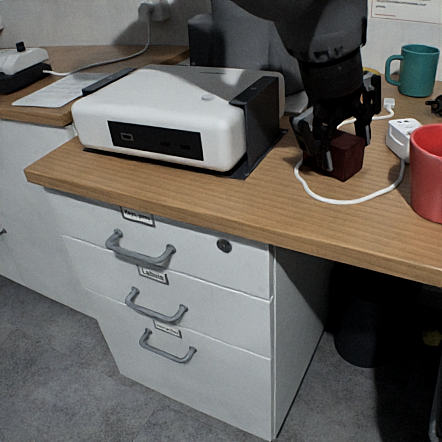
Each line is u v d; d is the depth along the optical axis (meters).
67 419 1.091
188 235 0.627
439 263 0.436
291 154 0.661
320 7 0.378
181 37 1.170
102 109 0.636
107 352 1.273
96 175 0.662
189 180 0.622
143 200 0.598
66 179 0.663
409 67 0.793
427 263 0.438
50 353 1.282
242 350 0.745
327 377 1.138
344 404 1.066
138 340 0.926
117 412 1.103
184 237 0.634
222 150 0.571
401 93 0.843
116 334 0.966
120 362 1.061
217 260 0.629
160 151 0.622
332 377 1.136
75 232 0.782
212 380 0.871
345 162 0.562
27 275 1.366
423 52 0.824
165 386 1.012
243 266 0.609
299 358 0.964
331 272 1.085
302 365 1.028
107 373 1.210
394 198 0.541
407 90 0.822
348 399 1.076
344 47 0.420
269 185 0.592
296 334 0.861
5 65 0.957
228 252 0.601
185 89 0.655
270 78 0.646
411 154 0.475
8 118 0.883
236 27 0.785
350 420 1.027
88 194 0.655
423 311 1.287
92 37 1.318
